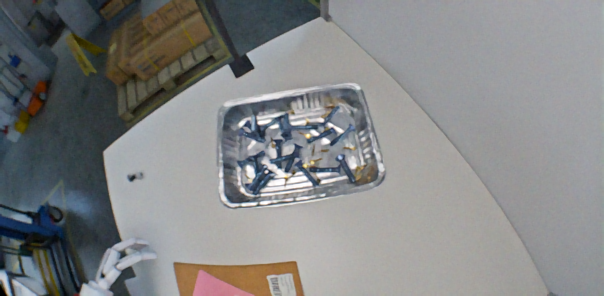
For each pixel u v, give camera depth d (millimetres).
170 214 364
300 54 566
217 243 343
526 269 248
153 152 433
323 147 443
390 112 479
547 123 196
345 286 304
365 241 348
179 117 481
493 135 313
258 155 410
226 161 391
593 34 88
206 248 335
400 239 345
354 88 451
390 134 453
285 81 524
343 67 542
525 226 279
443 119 430
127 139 447
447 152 426
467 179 392
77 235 782
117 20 2129
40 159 1045
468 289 266
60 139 1212
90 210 932
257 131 447
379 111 481
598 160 108
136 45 1306
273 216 375
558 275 160
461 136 398
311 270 323
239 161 410
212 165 424
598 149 108
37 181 895
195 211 373
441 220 355
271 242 350
